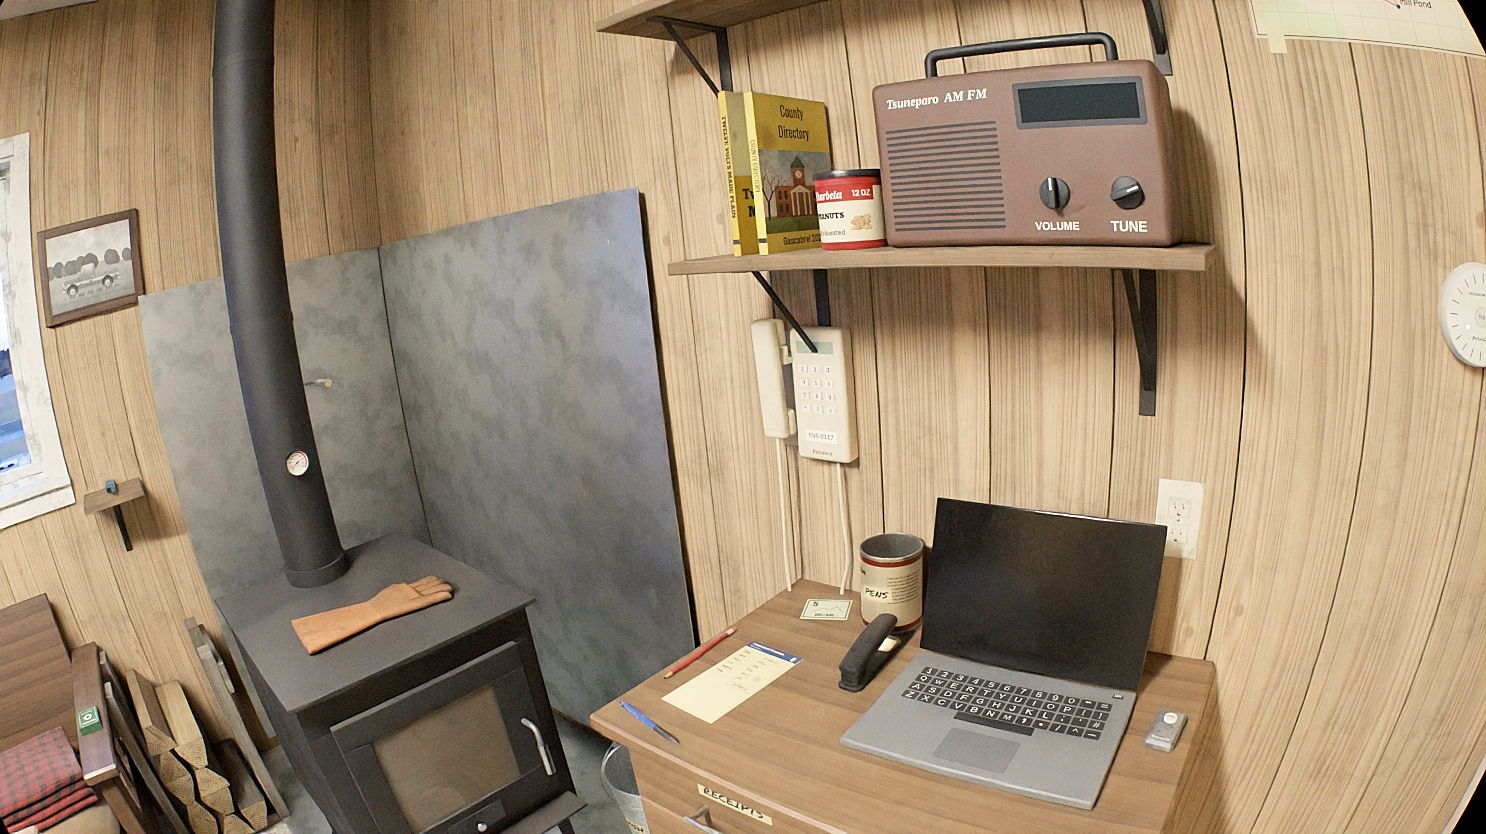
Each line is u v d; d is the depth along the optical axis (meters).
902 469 1.182
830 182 0.933
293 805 1.664
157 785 1.303
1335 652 0.748
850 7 1.018
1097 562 0.894
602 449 1.622
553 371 1.670
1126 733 0.793
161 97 1.511
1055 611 0.927
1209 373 0.828
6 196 1.209
